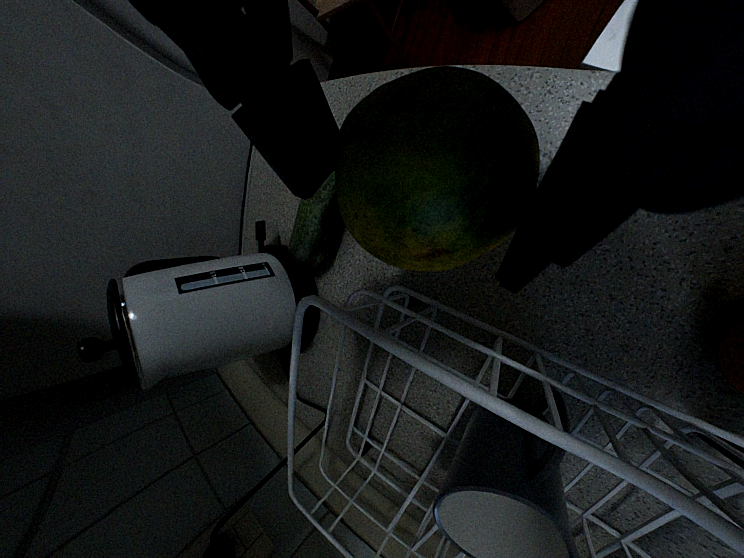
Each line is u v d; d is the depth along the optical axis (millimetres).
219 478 260
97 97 199
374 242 72
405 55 1045
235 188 382
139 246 273
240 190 392
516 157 51
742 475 75
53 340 231
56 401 277
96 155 208
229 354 227
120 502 207
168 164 269
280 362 398
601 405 99
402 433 269
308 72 57
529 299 176
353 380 299
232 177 369
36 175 192
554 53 721
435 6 909
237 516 205
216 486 248
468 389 85
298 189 80
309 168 77
